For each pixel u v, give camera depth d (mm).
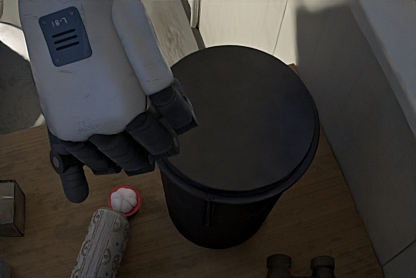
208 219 841
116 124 448
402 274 949
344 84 1003
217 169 724
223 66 791
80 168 518
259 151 738
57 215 1039
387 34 653
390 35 653
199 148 735
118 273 999
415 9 674
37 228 1026
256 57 800
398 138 860
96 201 1055
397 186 900
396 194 909
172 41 2106
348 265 1025
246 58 798
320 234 1049
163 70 442
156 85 441
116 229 932
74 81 440
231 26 1623
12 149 1091
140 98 445
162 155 509
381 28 657
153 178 1081
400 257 943
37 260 1000
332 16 977
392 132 875
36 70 448
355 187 1066
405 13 670
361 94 948
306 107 769
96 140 458
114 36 432
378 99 893
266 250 1031
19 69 1697
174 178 737
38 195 1054
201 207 800
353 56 941
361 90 944
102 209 942
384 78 857
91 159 498
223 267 1014
